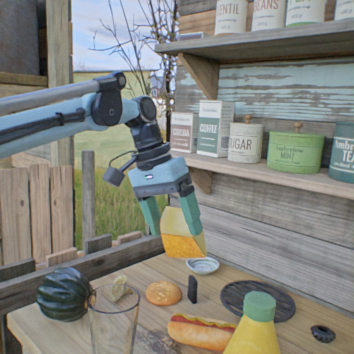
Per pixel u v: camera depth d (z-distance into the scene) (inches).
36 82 64.46
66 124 16.71
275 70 33.57
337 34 23.04
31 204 64.25
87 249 36.86
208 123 34.41
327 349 26.64
